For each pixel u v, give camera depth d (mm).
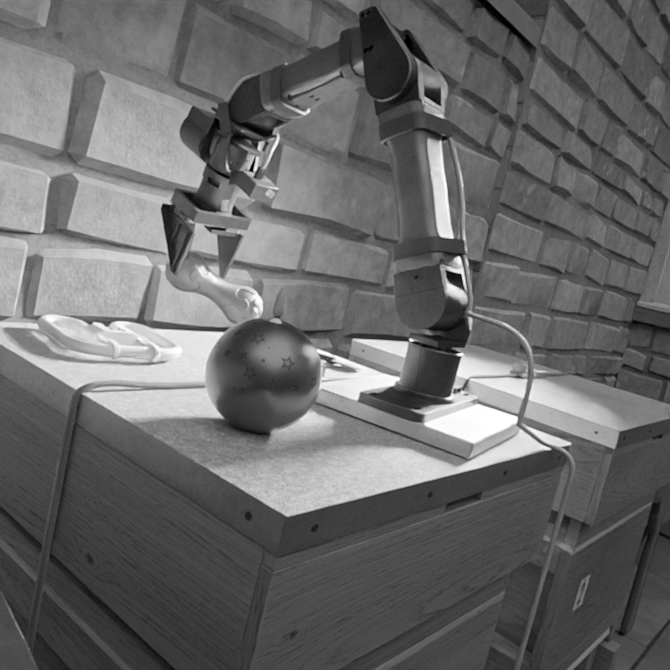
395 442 640
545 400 1080
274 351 537
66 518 577
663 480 1297
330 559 471
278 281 1430
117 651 554
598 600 1224
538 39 1974
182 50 1124
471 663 800
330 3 1349
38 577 588
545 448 754
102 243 1106
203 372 743
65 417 588
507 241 2114
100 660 568
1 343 671
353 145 1497
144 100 1080
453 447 641
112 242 1119
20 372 640
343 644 515
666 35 2734
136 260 1147
